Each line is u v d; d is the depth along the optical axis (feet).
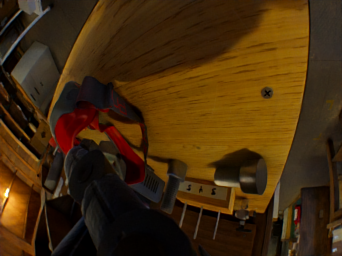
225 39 0.202
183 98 0.348
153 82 0.345
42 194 5.517
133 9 0.216
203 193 0.710
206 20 0.192
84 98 0.278
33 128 8.452
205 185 0.728
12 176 6.204
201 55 0.243
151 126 0.520
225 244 0.986
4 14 1.971
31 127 8.468
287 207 9.651
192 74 0.284
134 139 0.692
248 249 0.850
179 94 0.343
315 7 1.175
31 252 3.428
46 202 2.147
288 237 7.098
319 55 1.720
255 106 0.271
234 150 0.428
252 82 0.235
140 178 0.661
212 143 0.448
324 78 1.924
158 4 0.198
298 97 0.199
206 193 0.701
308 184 5.462
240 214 0.756
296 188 6.363
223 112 0.327
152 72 0.321
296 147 4.082
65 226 1.991
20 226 4.174
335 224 1.374
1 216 2.849
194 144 0.497
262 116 0.281
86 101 0.306
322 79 1.984
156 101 0.398
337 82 1.652
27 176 7.973
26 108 8.291
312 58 1.900
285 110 0.237
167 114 0.425
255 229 0.909
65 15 3.576
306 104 2.752
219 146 0.445
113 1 0.211
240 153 0.427
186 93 0.331
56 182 4.471
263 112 0.272
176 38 0.236
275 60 0.182
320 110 2.523
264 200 0.702
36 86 5.342
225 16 0.175
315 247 3.412
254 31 0.169
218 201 0.643
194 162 0.618
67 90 0.304
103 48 0.313
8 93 6.396
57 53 5.516
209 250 1.030
